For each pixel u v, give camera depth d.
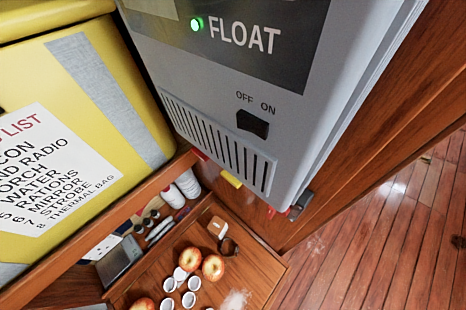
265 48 0.068
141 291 0.584
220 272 0.549
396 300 0.848
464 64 0.082
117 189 0.333
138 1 0.109
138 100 0.277
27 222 0.247
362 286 0.890
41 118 0.202
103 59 0.216
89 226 0.292
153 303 0.538
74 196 0.278
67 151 0.238
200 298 0.560
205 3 0.075
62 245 0.305
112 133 0.271
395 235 1.018
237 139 0.127
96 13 0.191
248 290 0.562
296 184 0.118
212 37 0.084
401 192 1.171
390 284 0.887
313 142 0.083
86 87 0.217
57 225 0.282
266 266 0.598
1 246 0.239
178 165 0.370
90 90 0.221
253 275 0.586
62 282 0.479
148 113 0.303
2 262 0.249
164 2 0.093
